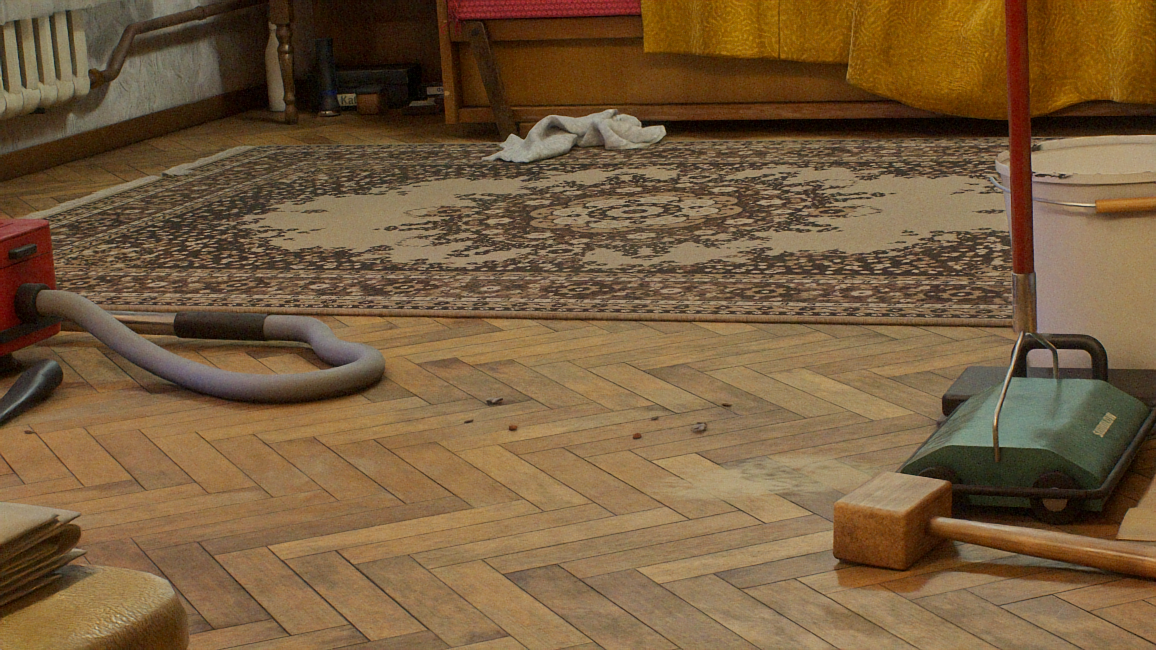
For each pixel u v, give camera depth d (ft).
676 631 7.164
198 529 8.485
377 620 7.431
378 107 19.022
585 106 17.047
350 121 18.770
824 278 11.794
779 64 16.521
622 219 13.717
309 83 19.361
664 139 16.779
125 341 10.686
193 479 9.128
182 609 2.889
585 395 9.971
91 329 10.775
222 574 7.974
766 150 15.834
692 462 8.902
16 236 10.901
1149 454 8.622
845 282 11.672
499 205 14.439
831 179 14.572
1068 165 10.014
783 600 7.368
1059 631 6.957
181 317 11.342
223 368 10.871
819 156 15.451
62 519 2.938
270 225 14.280
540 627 7.275
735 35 16.239
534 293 11.894
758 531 8.049
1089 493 7.801
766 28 16.219
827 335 10.732
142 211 15.076
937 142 15.694
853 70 15.824
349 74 19.291
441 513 8.481
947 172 14.546
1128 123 16.142
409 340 11.177
